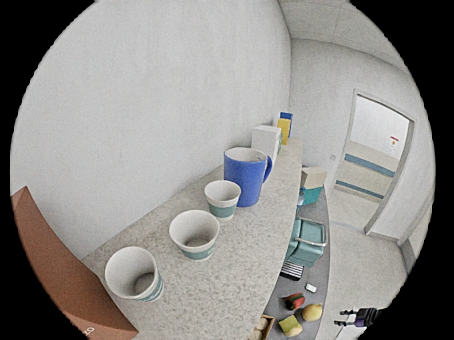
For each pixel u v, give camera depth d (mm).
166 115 213
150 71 156
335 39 735
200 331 76
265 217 233
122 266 103
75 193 110
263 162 218
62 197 93
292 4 471
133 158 183
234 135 455
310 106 1432
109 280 74
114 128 144
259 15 350
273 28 532
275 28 563
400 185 883
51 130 67
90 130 115
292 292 437
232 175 230
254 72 460
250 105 506
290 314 339
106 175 150
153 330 67
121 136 157
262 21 390
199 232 184
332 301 750
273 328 295
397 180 922
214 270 147
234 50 307
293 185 330
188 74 219
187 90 232
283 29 751
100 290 76
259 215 238
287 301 380
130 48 112
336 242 1477
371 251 1107
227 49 282
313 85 1290
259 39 417
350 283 848
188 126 267
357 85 937
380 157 1810
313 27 708
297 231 457
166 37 145
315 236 423
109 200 159
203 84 262
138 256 116
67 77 61
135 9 75
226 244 184
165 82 186
